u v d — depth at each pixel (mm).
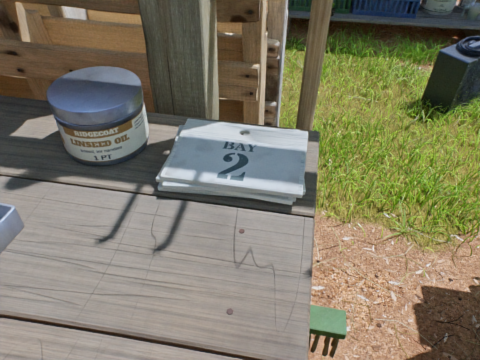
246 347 316
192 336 322
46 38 902
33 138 510
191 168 434
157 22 568
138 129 471
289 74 2405
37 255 378
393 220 1524
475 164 1734
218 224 408
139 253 381
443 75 2022
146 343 318
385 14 2690
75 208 422
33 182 451
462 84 2050
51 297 346
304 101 543
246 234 399
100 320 331
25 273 364
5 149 493
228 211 421
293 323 331
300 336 323
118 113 435
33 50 816
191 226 406
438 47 2507
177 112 664
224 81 791
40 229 401
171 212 419
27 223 407
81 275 362
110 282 357
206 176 425
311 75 516
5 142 503
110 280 359
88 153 458
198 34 568
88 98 439
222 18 689
